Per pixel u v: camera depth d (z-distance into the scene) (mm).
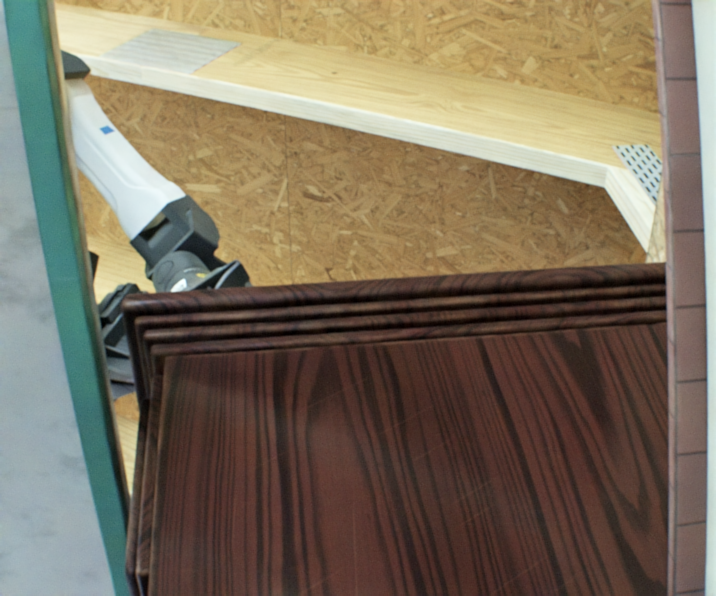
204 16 1982
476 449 668
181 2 1991
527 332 776
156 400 735
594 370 736
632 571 577
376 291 781
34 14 579
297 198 2113
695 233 442
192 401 709
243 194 2180
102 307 957
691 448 450
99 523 824
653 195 1399
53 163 636
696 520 454
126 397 2784
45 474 820
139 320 762
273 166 2099
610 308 788
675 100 437
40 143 627
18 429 789
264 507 624
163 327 764
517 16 1672
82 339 717
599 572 577
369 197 2022
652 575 574
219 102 2079
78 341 717
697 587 457
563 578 574
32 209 680
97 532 864
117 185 1051
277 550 594
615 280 799
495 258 1952
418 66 1800
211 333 760
